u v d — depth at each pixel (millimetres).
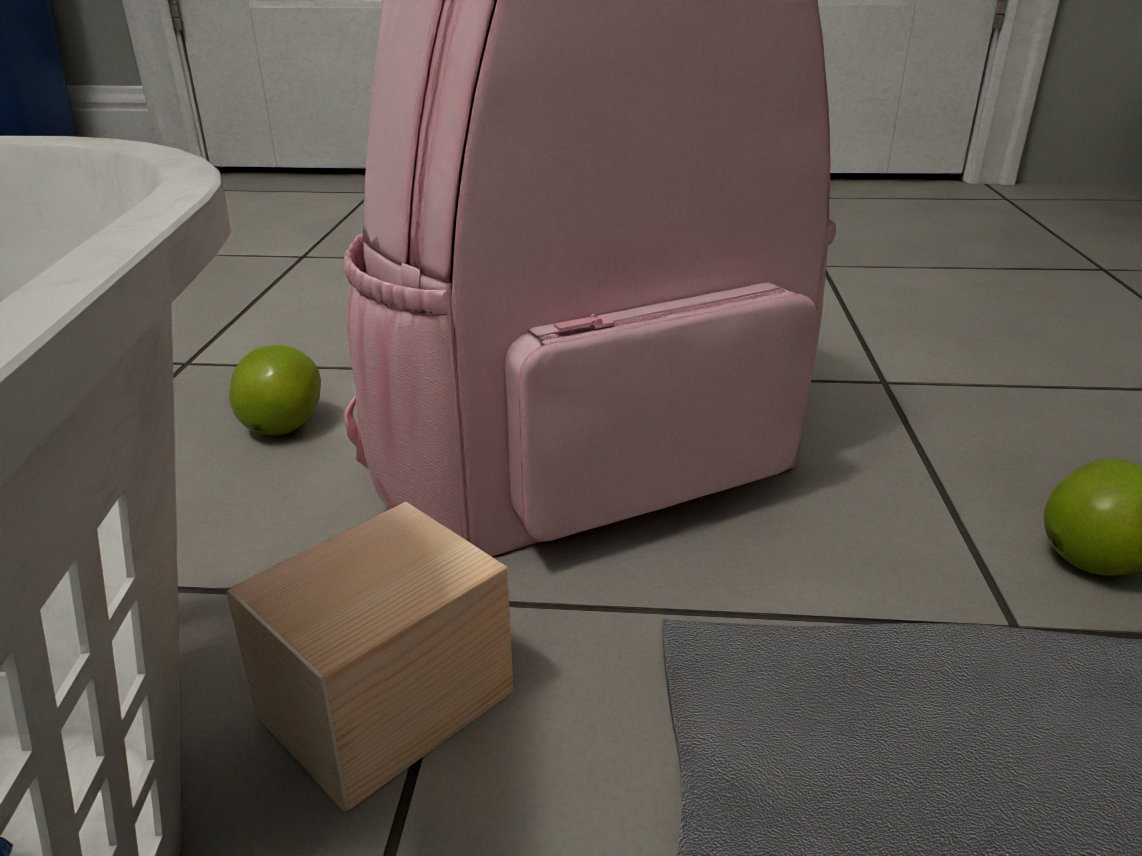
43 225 345
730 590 523
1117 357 805
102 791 278
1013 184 1354
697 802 382
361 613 387
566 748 422
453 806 395
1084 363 794
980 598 515
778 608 509
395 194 475
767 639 471
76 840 256
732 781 391
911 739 418
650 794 399
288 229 1185
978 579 530
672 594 520
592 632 492
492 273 465
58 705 235
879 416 711
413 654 388
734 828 372
